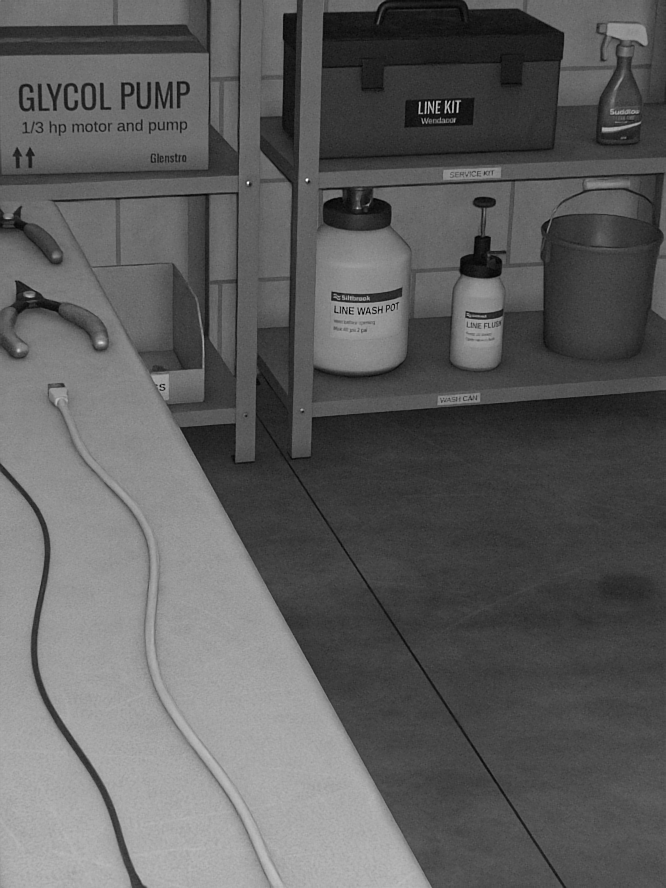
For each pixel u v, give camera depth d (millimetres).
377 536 3373
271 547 3320
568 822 2589
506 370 3821
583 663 2985
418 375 3781
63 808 966
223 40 3782
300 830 955
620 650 3026
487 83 3576
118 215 3856
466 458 3698
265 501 3491
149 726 1039
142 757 1011
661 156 3646
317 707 1062
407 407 3693
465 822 2581
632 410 3950
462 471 3641
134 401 1462
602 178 4111
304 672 1098
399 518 3443
